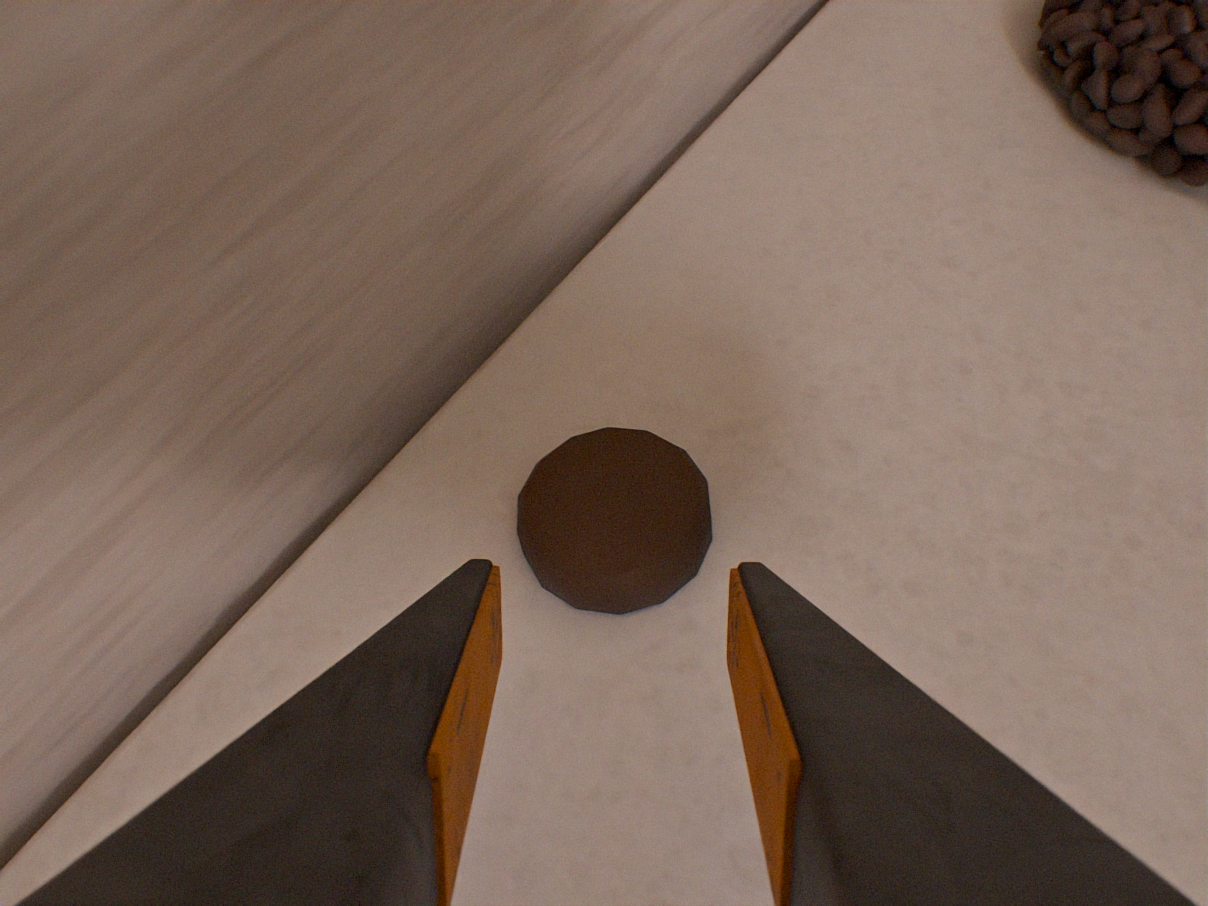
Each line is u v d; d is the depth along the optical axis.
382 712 0.111
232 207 0.181
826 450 0.218
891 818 0.092
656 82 0.275
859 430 0.220
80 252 0.161
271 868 0.085
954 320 0.235
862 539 0.205
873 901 0.082
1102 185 0.254
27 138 0.147
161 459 0.191
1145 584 0.192
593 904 0.171
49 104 0.147
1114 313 0.231
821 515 0.209
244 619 0.212
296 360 0.209
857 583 0.200
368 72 0.193
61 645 0.191
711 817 0.177
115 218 0.163
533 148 0.243
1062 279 0.238
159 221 0.170
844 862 0.088
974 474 0.211
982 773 0.099
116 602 0.197
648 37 0.263
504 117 0.230
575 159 0.259
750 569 0.155
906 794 0.095
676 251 0.259
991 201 0.256
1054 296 0.235
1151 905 0.080
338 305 0.212
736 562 0.205
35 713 0.192
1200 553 0.195
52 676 0.192
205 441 0.198
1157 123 0.240
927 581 0.198
